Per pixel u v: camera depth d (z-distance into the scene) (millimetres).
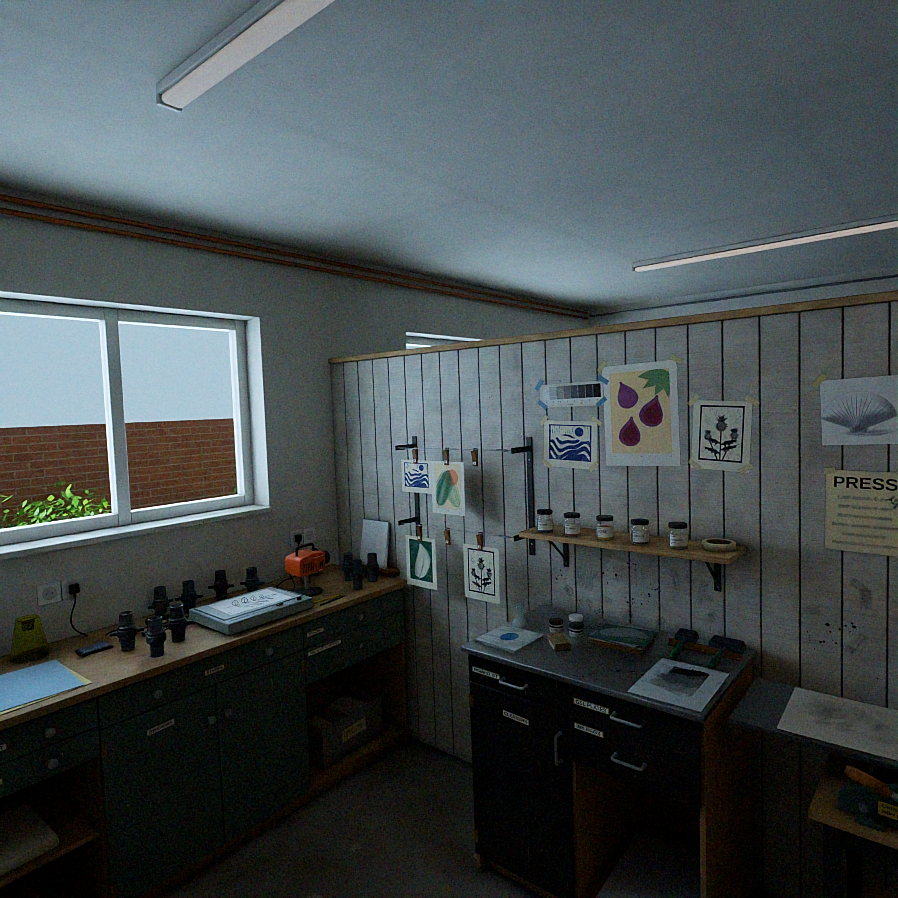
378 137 2033
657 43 1551
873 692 1949
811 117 1998
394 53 1554
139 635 2523
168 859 2261
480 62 1609
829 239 3597
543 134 2054
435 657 3176
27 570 2421
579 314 5866
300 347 3405
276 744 2613
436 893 2264
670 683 1920
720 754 1881
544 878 2140
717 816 1865
